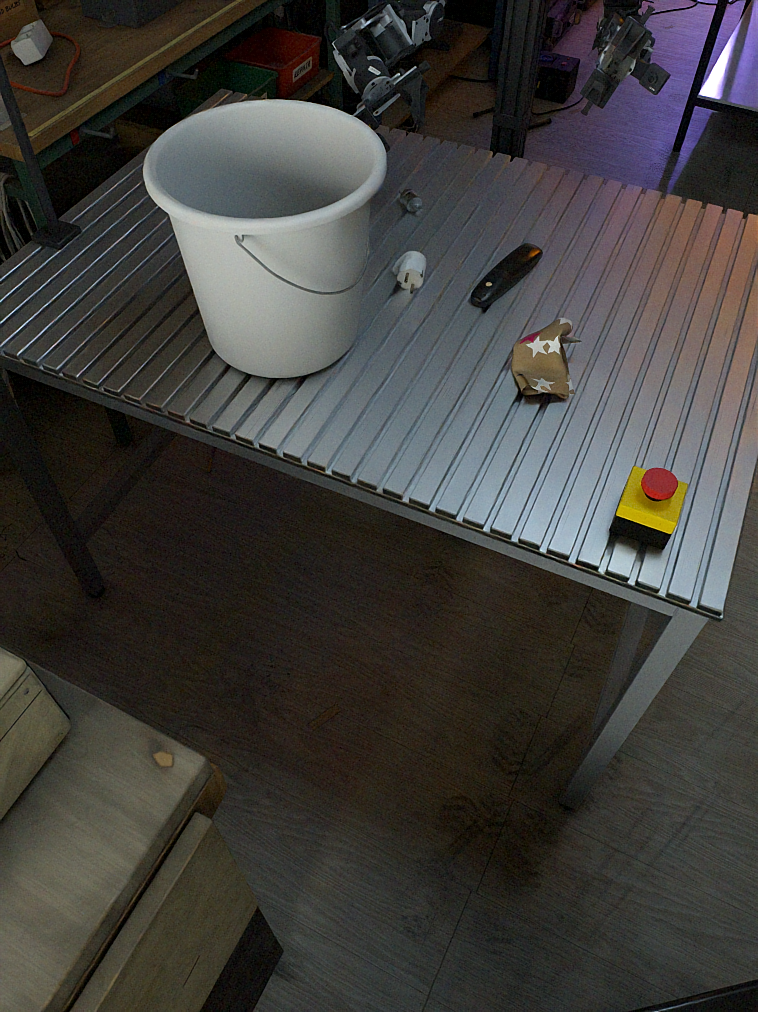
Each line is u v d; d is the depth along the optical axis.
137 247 1.321
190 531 1.958
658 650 1.022
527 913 1.439
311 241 0.930
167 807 0.625
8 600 1.835
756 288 1.256
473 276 1.270
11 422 1.374
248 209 1.145
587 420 1.077
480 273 1.285
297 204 1.148
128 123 2.205
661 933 1.419
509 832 1.526
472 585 1.867
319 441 1.068
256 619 1.809
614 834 1.524
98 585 1.814
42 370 1.153
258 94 2.123
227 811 1.548
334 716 1.668
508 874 1.480
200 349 1.161
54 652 1.755
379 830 1.528
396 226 1.374
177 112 2.230
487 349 1.178
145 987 0.653
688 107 2.947
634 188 1.432
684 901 1.451
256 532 1.957
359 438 1.055
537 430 1.065
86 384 1.128
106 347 1.165
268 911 1.439
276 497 2.024
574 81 3.319
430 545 1.936
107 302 1.226
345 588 1.860
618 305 1.246
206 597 1.843
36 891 0.587
